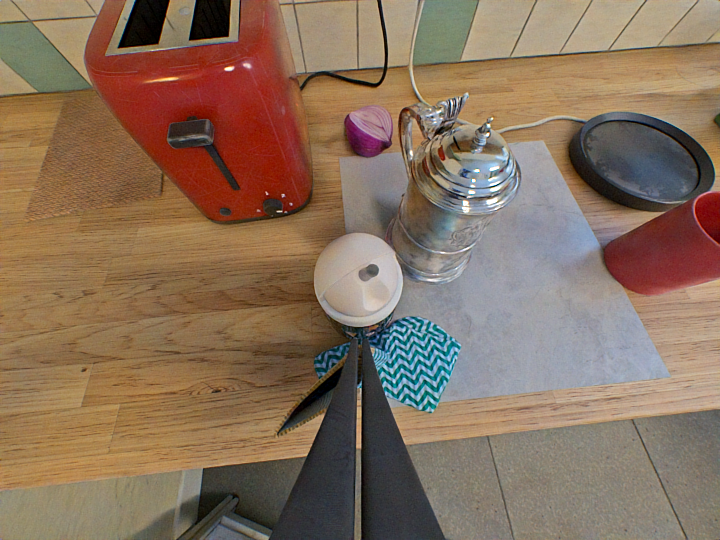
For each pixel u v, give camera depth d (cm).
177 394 27.5
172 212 37.0
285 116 25.2
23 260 34.2
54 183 38.9
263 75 21.3
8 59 43.1
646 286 29.6
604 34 48.4
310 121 44.3
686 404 26.5
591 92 46.4
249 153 25.5
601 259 33.0
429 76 48.9
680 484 94.9
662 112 44.1
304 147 31.8
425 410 25.9
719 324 29.7
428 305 30.9
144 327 30.4
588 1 43.6
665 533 89.6
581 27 47.0
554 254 33.4
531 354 28.5
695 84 46.9
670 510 92.1
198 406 27.0
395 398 26.7
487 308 30.7
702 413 103.9
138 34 22.8
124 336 30.0
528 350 28.7
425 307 30.8
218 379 28.0
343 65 48.8
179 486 87.1
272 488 96.0
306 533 6.9
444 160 19.6
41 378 28.3
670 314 30.2
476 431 25.7
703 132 42.0
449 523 91.4
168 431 26.1
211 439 25.8
